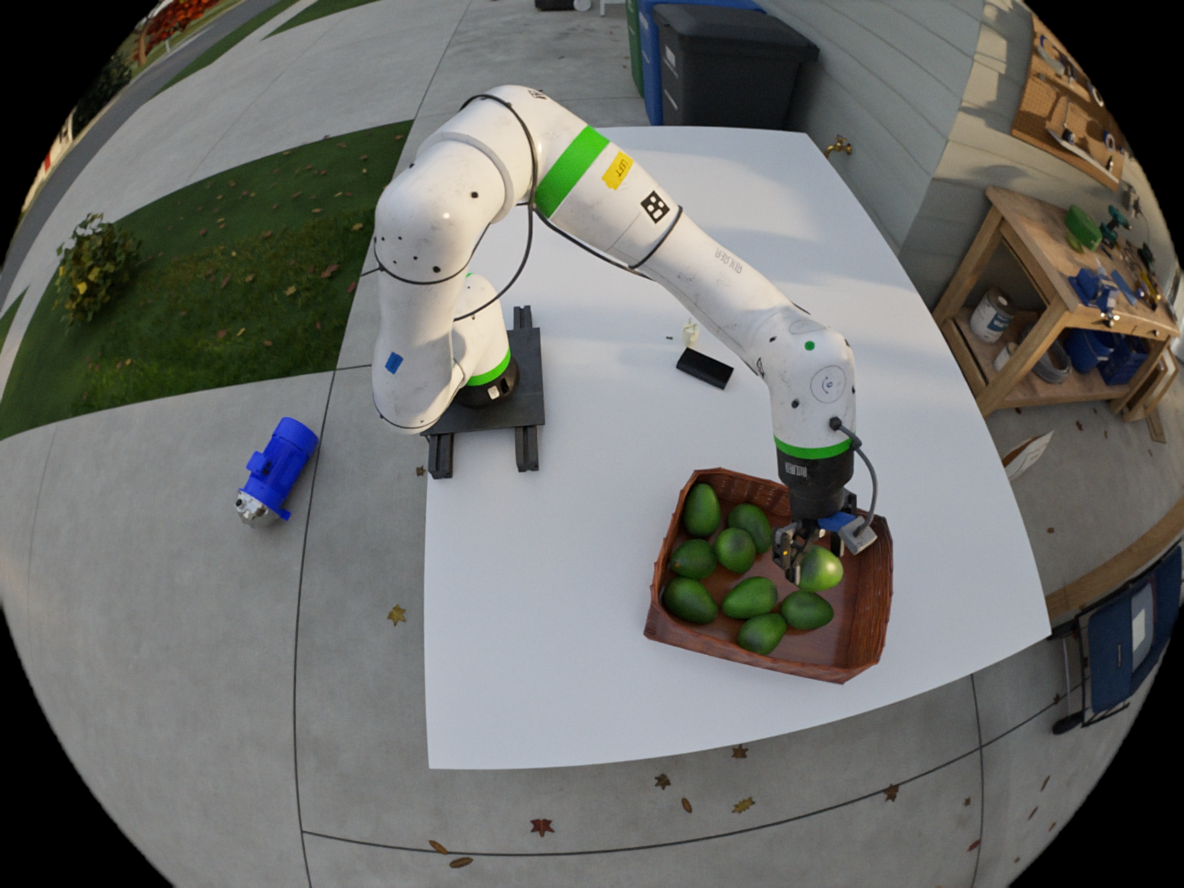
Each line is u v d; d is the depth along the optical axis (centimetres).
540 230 139.8
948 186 148.1
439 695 81.0
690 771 135.4
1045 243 126.6
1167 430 189.4
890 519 95.4
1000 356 175.3
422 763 136.6
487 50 415.3
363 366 214.4
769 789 130.6
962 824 111.9
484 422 102.9
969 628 82.5
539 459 103.9
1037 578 85.8
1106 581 96.6
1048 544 163.5
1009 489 97.3
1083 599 107.0
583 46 410.6
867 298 126.5
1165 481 170.6
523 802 131.3
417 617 160.8
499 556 93.9
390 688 148.6
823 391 53.3
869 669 80.8
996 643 80.1
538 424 102.7
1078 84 80.2
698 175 154.4
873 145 177.0
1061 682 132.2
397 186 42.8
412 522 177.8
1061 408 198.4
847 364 52.6
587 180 54.1
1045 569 158.2
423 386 70.3
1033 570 86.9
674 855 121.4
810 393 53.8
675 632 78.7
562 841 124.8
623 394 111.3
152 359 221.6
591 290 127.1
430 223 43.3
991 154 132.0
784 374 54.8
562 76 366.7
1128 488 172.2
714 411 108.9
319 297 234.6
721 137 168.9
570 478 101.7
